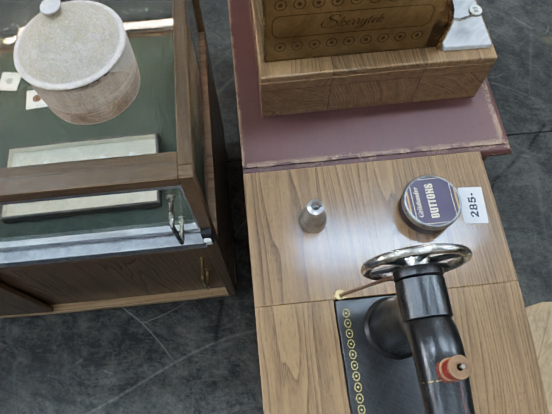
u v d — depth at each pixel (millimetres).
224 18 1979
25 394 1434
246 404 1418
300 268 786
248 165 891
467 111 928
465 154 861
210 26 1964
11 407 1419
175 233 813
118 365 1466
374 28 782
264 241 805
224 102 1824
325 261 790
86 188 691
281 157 896
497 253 791
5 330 1510
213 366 1460
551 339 1029
